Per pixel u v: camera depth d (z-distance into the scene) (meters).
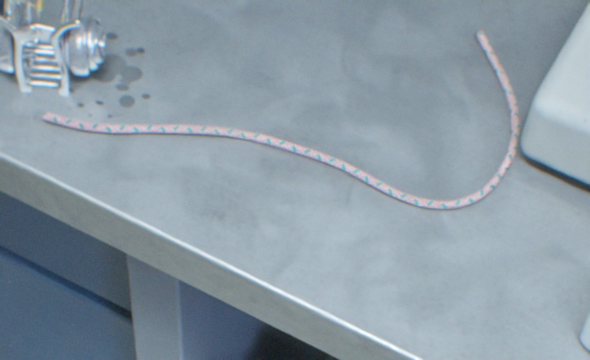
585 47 0.838
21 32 0.838
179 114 0.882
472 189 0.865
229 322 1.278
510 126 0.888
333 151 0.874
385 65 0.906
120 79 0.892
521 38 0.920
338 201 0.857
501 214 0.858
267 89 0.893
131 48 0.903
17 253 1.085
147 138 0.873
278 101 0.889
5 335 1.226
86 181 0.857
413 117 0.888
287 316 0.841
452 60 0.909
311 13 0.922
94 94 0.886
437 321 0.822
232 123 0.880
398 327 0.820
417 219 0.854
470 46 0.915
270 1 0.925
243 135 0.871
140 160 0.865
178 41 0.908
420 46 0.914
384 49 0.911
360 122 0.885
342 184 0.863
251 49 0.907
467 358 0.812
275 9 0.923
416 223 0.852
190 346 1.041
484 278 0.837
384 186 0.858
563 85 0.825
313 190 0.860
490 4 0.932
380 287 0.831
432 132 0.883
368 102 0.892
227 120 0.881
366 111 0.889
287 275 0.832
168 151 0.869
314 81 0.898
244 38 0.911
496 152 0.878
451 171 0.871
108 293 1.062
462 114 0.890
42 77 0.883
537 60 0.912
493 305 0.829
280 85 0.895
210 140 0.874
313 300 0.825
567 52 0.838
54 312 1.138
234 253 0.838
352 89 0.896
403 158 0.874
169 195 0.854
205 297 1.018
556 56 0.914
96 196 0.852
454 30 0.921
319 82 0.897
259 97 0.890
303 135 0.878
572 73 0.829
